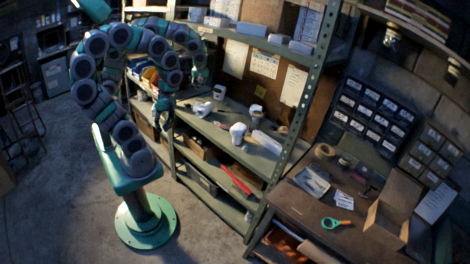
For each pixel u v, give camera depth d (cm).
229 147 111.2
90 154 186.6
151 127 191.0
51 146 178.6
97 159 183.8
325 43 54.8
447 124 61.3
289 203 82.1
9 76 188.8
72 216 126.0
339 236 70.3
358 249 65.1
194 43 81.6
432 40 40.1
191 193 177.6
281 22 86.7
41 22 200.2
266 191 102.2
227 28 86.8
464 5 30.4
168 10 96.4
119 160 83.9
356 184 96.3
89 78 45.7
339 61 76.8
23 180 128.6
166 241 132.6
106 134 82.7
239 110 144.6
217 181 131.7
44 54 208.5
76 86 43.3
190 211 162.5
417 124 71.0
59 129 204.9
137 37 50.4
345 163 99.2
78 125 219.4
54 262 87.7
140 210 120.9
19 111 212.9
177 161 187.1
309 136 123.3
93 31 41.2
